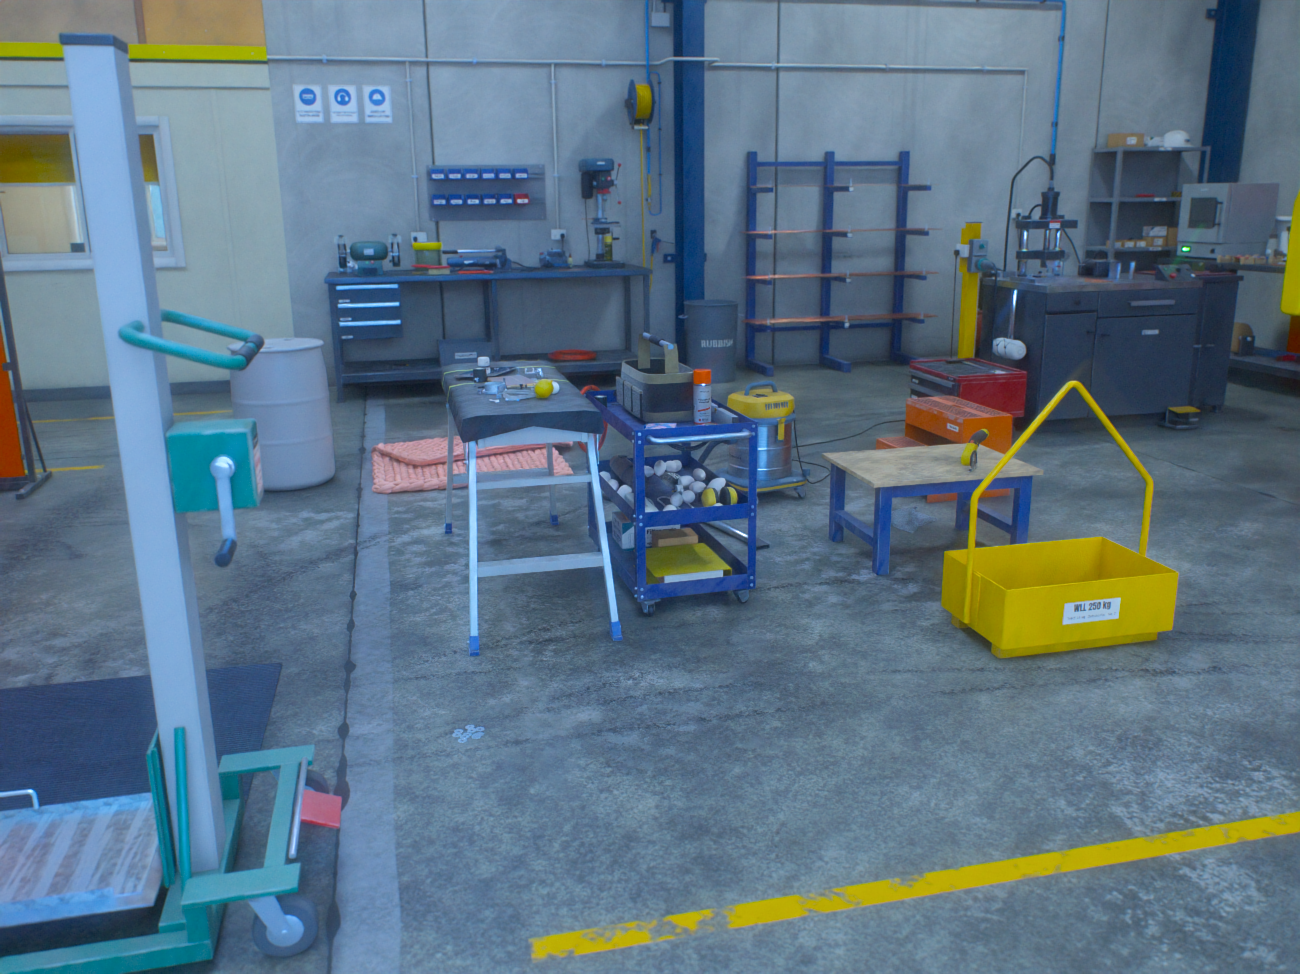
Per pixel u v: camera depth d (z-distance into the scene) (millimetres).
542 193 8688
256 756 2580
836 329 9571
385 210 8450
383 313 7940
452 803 2691
